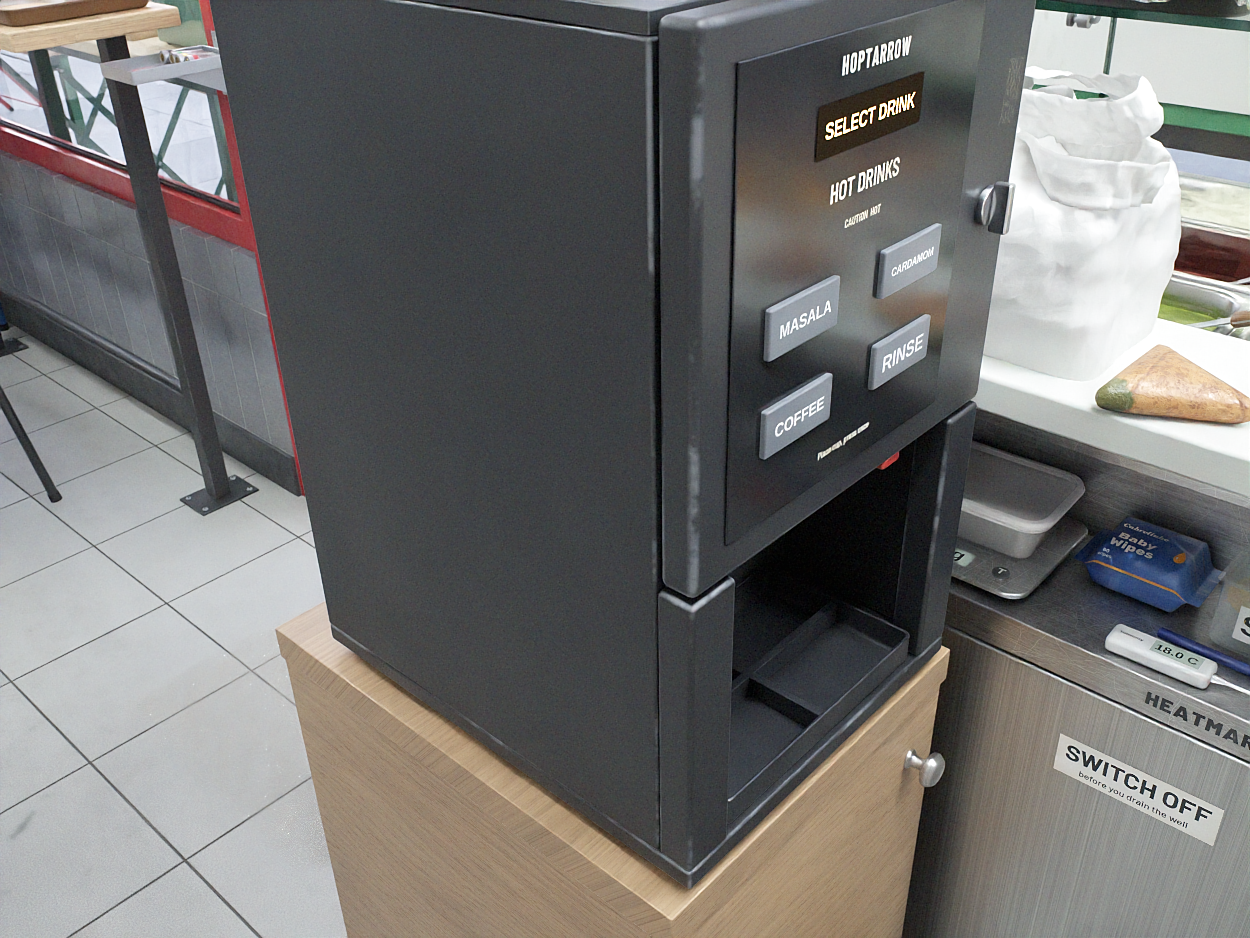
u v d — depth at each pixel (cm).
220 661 210.3
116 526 249.5
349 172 77.5
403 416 85.2
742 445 68.6
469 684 94.8
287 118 80.0
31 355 325.8
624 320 64.9
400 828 113.1
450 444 82.4
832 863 105.5
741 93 57.4
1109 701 106.2
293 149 81.1
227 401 265.5
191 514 252.9
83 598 227.6
